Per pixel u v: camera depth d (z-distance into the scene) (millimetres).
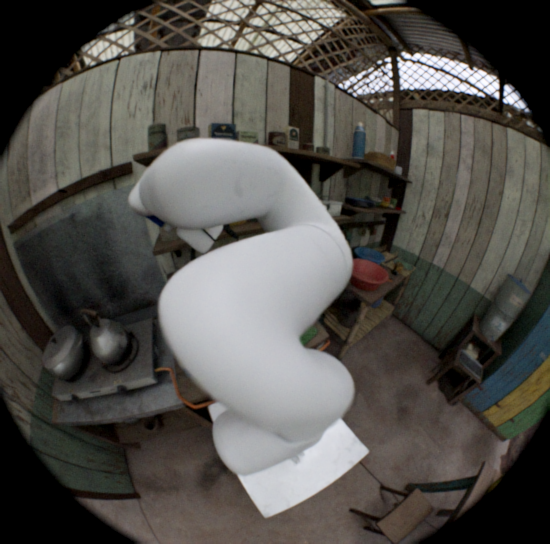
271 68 446
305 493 216
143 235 611
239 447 116
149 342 586
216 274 72
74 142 207
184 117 449
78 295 489
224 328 57
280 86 532
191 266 79
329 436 375
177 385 494
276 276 85
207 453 716
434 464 394
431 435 633
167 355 631
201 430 862
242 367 53
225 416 153
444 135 736
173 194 92
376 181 1262
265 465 112
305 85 569
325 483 239
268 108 589
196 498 385
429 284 1373
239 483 555
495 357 538
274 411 53
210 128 474
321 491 500
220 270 75
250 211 150
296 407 55
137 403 407
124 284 644
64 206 308
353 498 404
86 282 504
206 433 850
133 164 443
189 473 546
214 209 117
